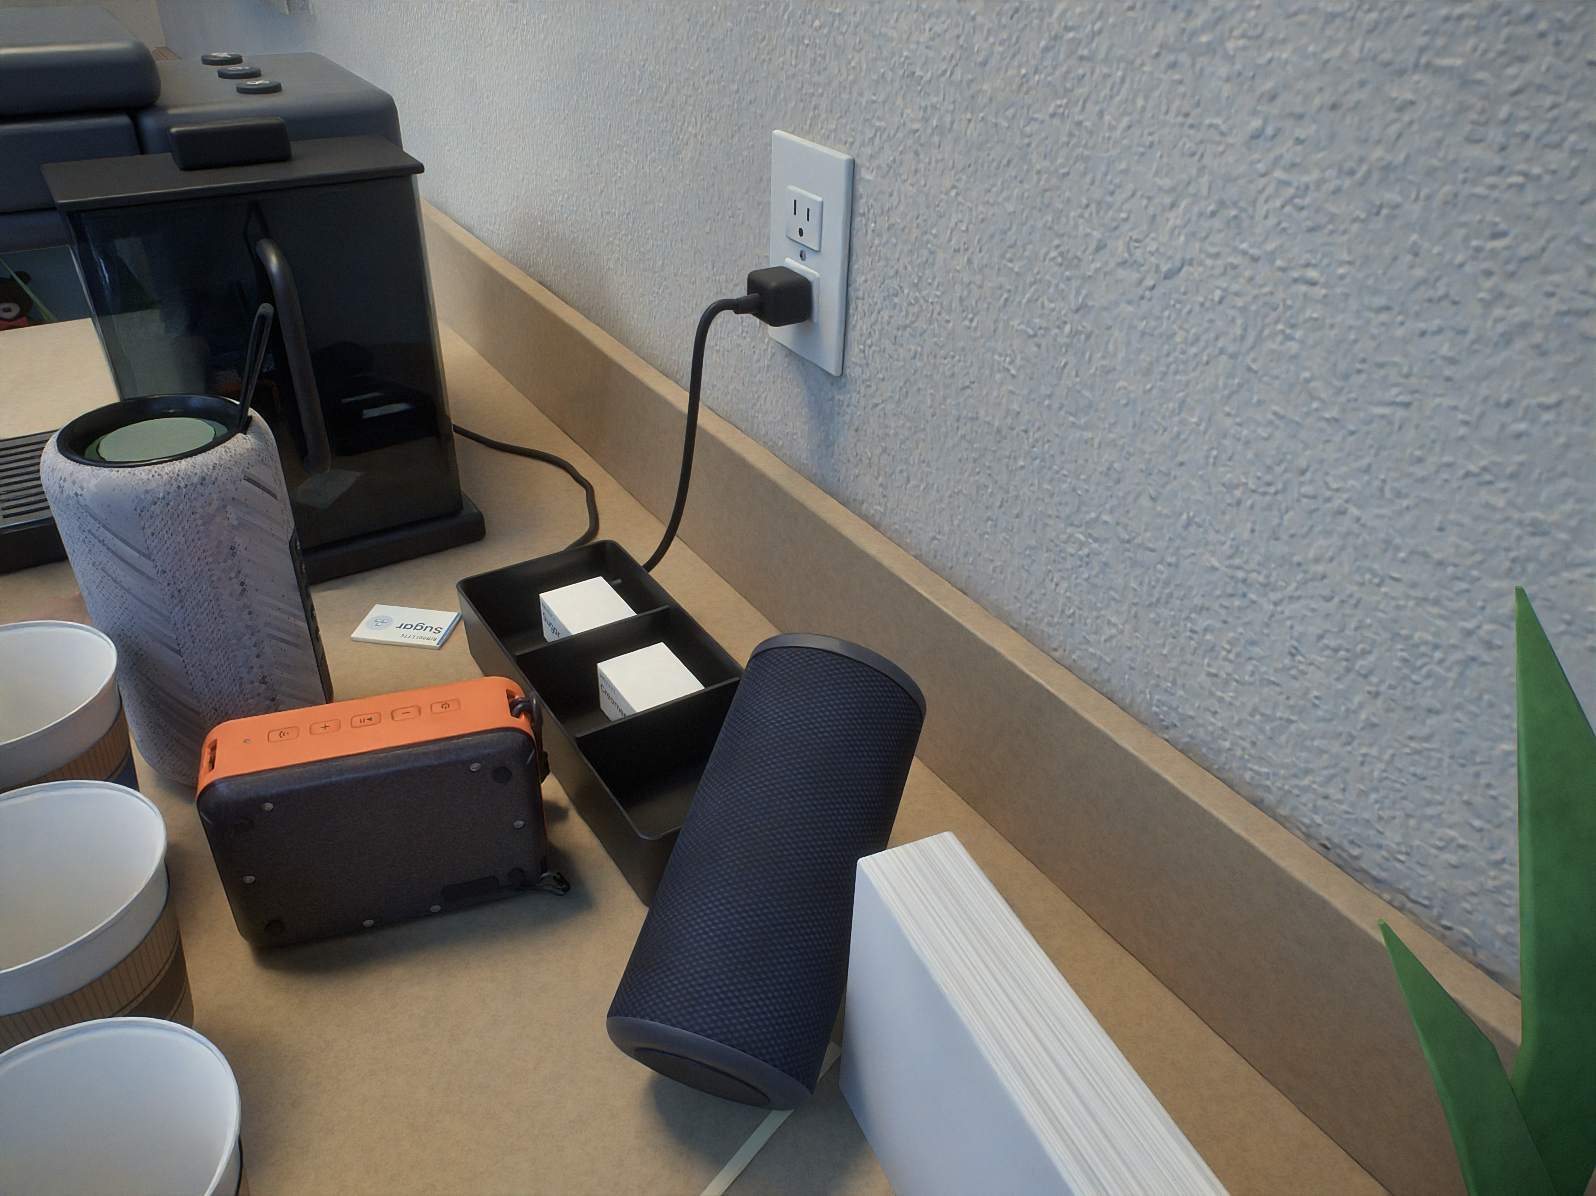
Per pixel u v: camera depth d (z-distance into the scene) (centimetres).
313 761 46.3
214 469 49.9
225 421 54.1
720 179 68.8
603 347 83.1
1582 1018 21.5
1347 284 37.6
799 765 44.3
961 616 55.6
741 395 73.9
